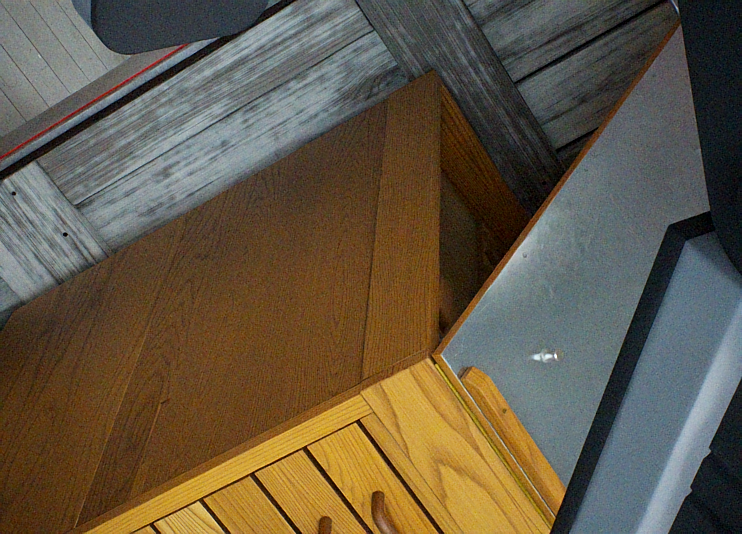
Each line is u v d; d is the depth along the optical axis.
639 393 0.091
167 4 0.155
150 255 2.205
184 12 0.157
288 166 2.175
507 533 1.499
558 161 2.282
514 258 1.482
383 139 2.025
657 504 0.094
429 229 1.658
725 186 0.079
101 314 2.106
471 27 2.182
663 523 0.097
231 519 1.513
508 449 1.445
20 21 3.272
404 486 1.486
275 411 1.507
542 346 1.497
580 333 1.542
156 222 2.399
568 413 1.514
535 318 1.495
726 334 0.083
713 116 0.078
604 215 1.593
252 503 1.502
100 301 2.160
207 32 0.161
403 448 1.454
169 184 2.364
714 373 0.086
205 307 1.881
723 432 0.091
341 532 1.516
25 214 2.373
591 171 1.585
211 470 1.483
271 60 2.228
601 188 1.594
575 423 1.520
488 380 1.408
